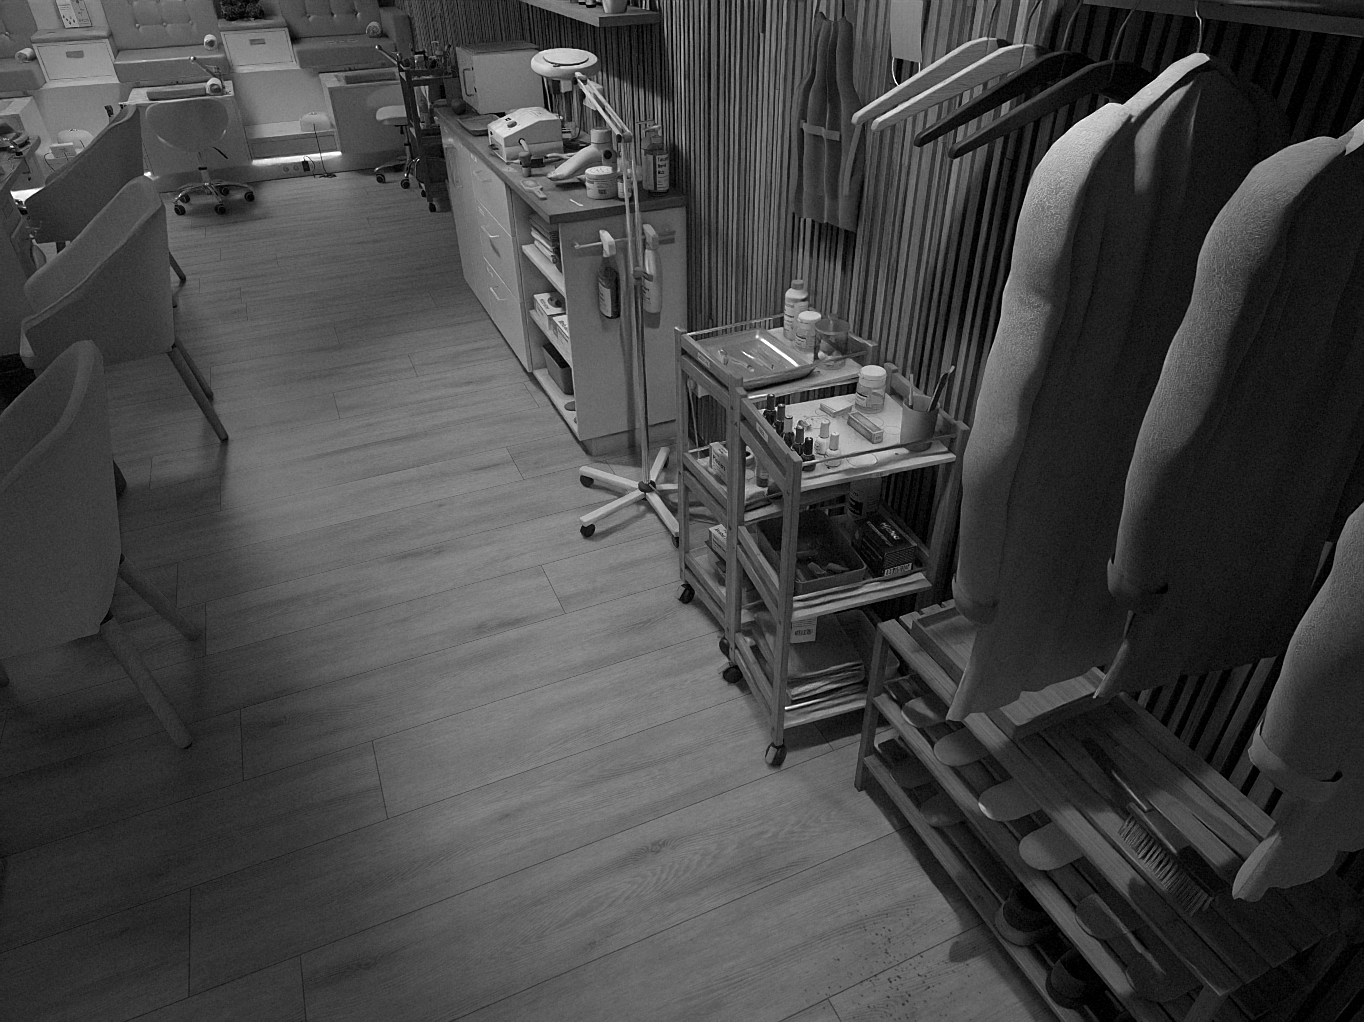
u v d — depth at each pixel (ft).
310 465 10.721
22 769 7.040
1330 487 3.317
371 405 11.953
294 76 21.855
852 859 6.277
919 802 6.658
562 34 11.919
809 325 6.955
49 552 5.816
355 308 14.756
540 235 10.523
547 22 12.275
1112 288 3.361
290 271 16.254
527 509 9.888
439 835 6.489
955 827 6.023
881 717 7.342
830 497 7.380
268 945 5.829
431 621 8.394
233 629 8.345
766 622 7.141
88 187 13.482
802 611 6.198
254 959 5.754
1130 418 3.844
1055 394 3.586
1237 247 2.590
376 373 12.747
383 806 6.702
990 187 5.409
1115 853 4.450
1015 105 5.074
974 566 4.046
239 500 10.124
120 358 10.210
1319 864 3.077
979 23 5.159
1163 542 3.120
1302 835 2.925
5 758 7.133
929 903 5.998
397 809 6.678
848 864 6.246
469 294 15.190
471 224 13.147
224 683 7.775
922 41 5.629
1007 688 4.510
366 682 7.758
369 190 20.604
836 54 6.132
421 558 9.190
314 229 18.270
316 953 5.780
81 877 6.255
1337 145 2.476
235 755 7.122
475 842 6.436
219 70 20.371
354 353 13.313
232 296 15.284
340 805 6.716
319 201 19.929
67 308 9.566
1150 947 4.710
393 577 8.942
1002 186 5.306
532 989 5.569
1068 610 4.423
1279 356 2.837
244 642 8.198
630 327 10.007
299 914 6.003
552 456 10.805
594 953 5.752
